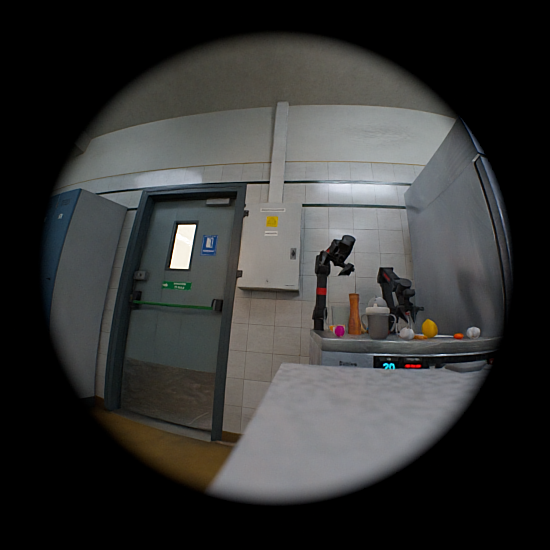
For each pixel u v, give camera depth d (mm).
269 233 1584
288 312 1557
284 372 339
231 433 1378
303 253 1660
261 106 2127
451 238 1050
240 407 1424
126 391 1634
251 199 1837
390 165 1775
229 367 1504
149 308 1803
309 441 136
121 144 2283
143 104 2047
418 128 1862
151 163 2114
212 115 2194
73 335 1371
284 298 1586
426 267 1301
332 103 2027
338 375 334
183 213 2010
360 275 1565
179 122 2234
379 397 229
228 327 1571
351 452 121
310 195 1782
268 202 1747
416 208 1434
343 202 1732
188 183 1965
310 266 1626
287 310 1561
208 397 1561
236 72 1755
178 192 1947
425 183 1301
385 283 1305
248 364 1495
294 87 1890
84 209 1455
